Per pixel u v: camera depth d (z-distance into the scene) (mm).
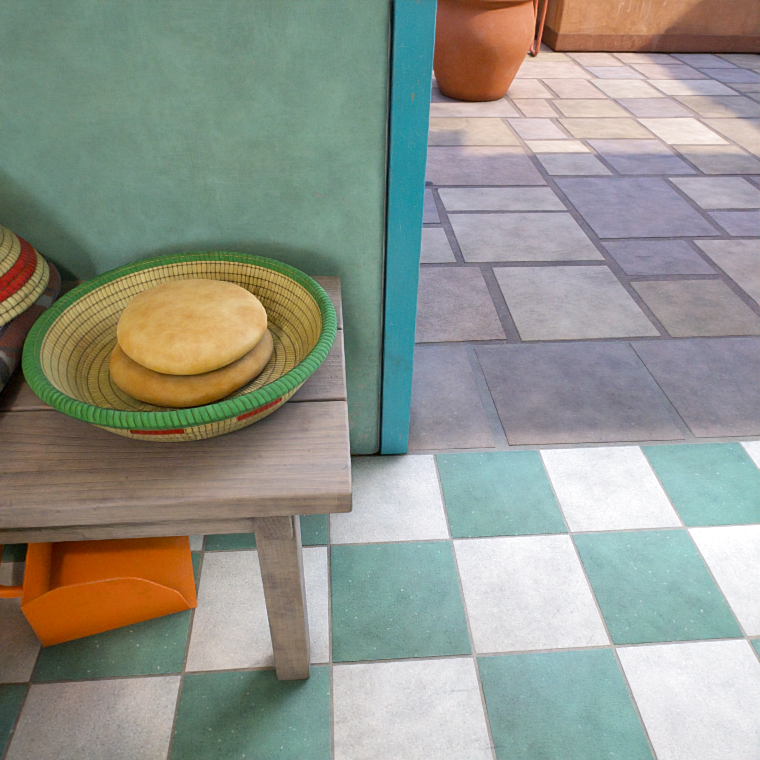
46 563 975
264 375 734
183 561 1009
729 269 1812
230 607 951
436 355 1460
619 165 2450
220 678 867
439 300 1646
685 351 1492
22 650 892
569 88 3321
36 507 589
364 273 969
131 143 826
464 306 1626
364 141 848
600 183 2299
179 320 685
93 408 594
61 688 852
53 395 609
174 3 735
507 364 1439
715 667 894
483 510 1106
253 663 884
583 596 979
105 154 832
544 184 2283
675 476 1180
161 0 732
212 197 879
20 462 630
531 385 1381
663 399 1360
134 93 790
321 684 864
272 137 835
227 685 860
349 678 872
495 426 1282
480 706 846
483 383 1389
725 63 3862
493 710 842
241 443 658
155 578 981
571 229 1994
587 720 834
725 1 3898
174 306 707
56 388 632
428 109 826
